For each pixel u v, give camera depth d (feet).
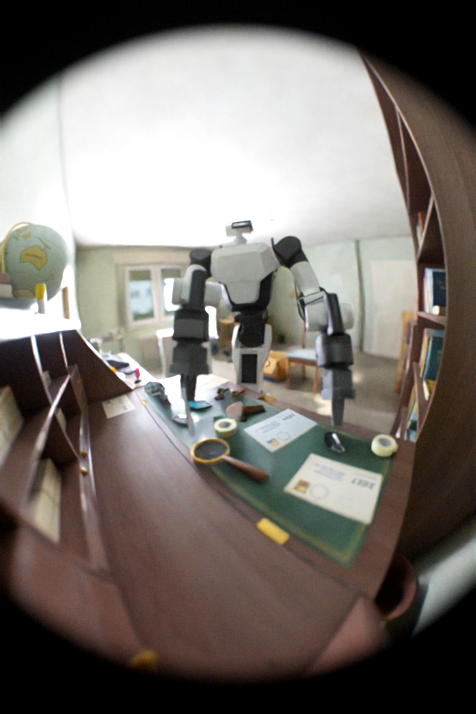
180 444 1.357
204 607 0.271
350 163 3.051
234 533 0.627
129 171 3.246
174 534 0.609
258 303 2.539
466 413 0.641
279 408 1.803
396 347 9.349
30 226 0.740
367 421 4.566
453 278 0.616
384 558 0.318
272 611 0.245
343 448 1.088
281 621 0.202
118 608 0.182
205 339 1.364
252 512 0.749
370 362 9.482
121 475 0.969
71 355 1.811
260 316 2.673
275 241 11.917
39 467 0.535
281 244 2.193
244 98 1.430
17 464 0.291
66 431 1.101
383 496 0.628
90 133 1.447
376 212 5.589
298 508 0.727
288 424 1.510
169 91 1.085
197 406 1.929
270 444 1.294
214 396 2.188
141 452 1.231
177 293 1.321
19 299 0.657
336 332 1.133
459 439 0.670
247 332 2.843
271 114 1.837
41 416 0.607
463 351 0.654
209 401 2.071
